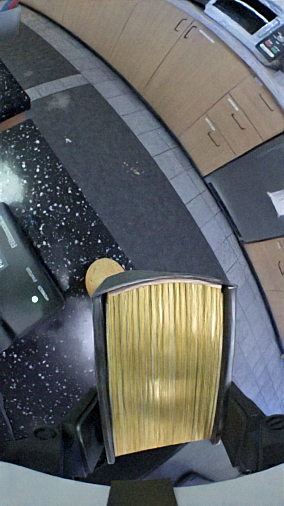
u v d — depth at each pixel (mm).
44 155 320
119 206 1201
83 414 67
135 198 1244
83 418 64
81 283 333
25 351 287
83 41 1140
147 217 1266
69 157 1101
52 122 1066
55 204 325
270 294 1489
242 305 1554
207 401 72
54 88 1074
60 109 1086
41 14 974
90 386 322
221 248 1494
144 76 1072
